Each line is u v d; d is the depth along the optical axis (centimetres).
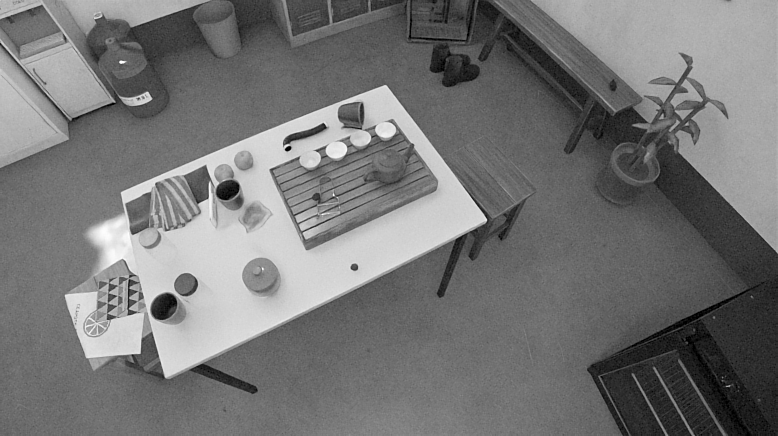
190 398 162.4
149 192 125.7
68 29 203.5
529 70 265.6
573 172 224.4
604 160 229.3
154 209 120.8
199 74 259.4
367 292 188.3
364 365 171.9
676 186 208.8
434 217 123.5
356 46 273.6
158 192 123.1
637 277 193.4
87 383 163.2
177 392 163.4
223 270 113.7
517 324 181.6
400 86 254.5
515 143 233.6
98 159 223.8
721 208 189.2
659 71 190.4
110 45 202.7
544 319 182.8
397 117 143.0
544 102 251.0
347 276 113.8
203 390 164.3
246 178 129.4
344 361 172.6
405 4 286.5
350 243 118.8
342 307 184.5
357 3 266.6
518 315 183.7
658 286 191.0
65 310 179.0
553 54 211.3
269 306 108.9
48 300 181.0
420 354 174.7
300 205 119.4
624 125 224.7
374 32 281.7
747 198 174.9
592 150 232.7
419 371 171.1
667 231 206.6
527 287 190.5
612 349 175.8
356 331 179.2
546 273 194.1
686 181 201.9
